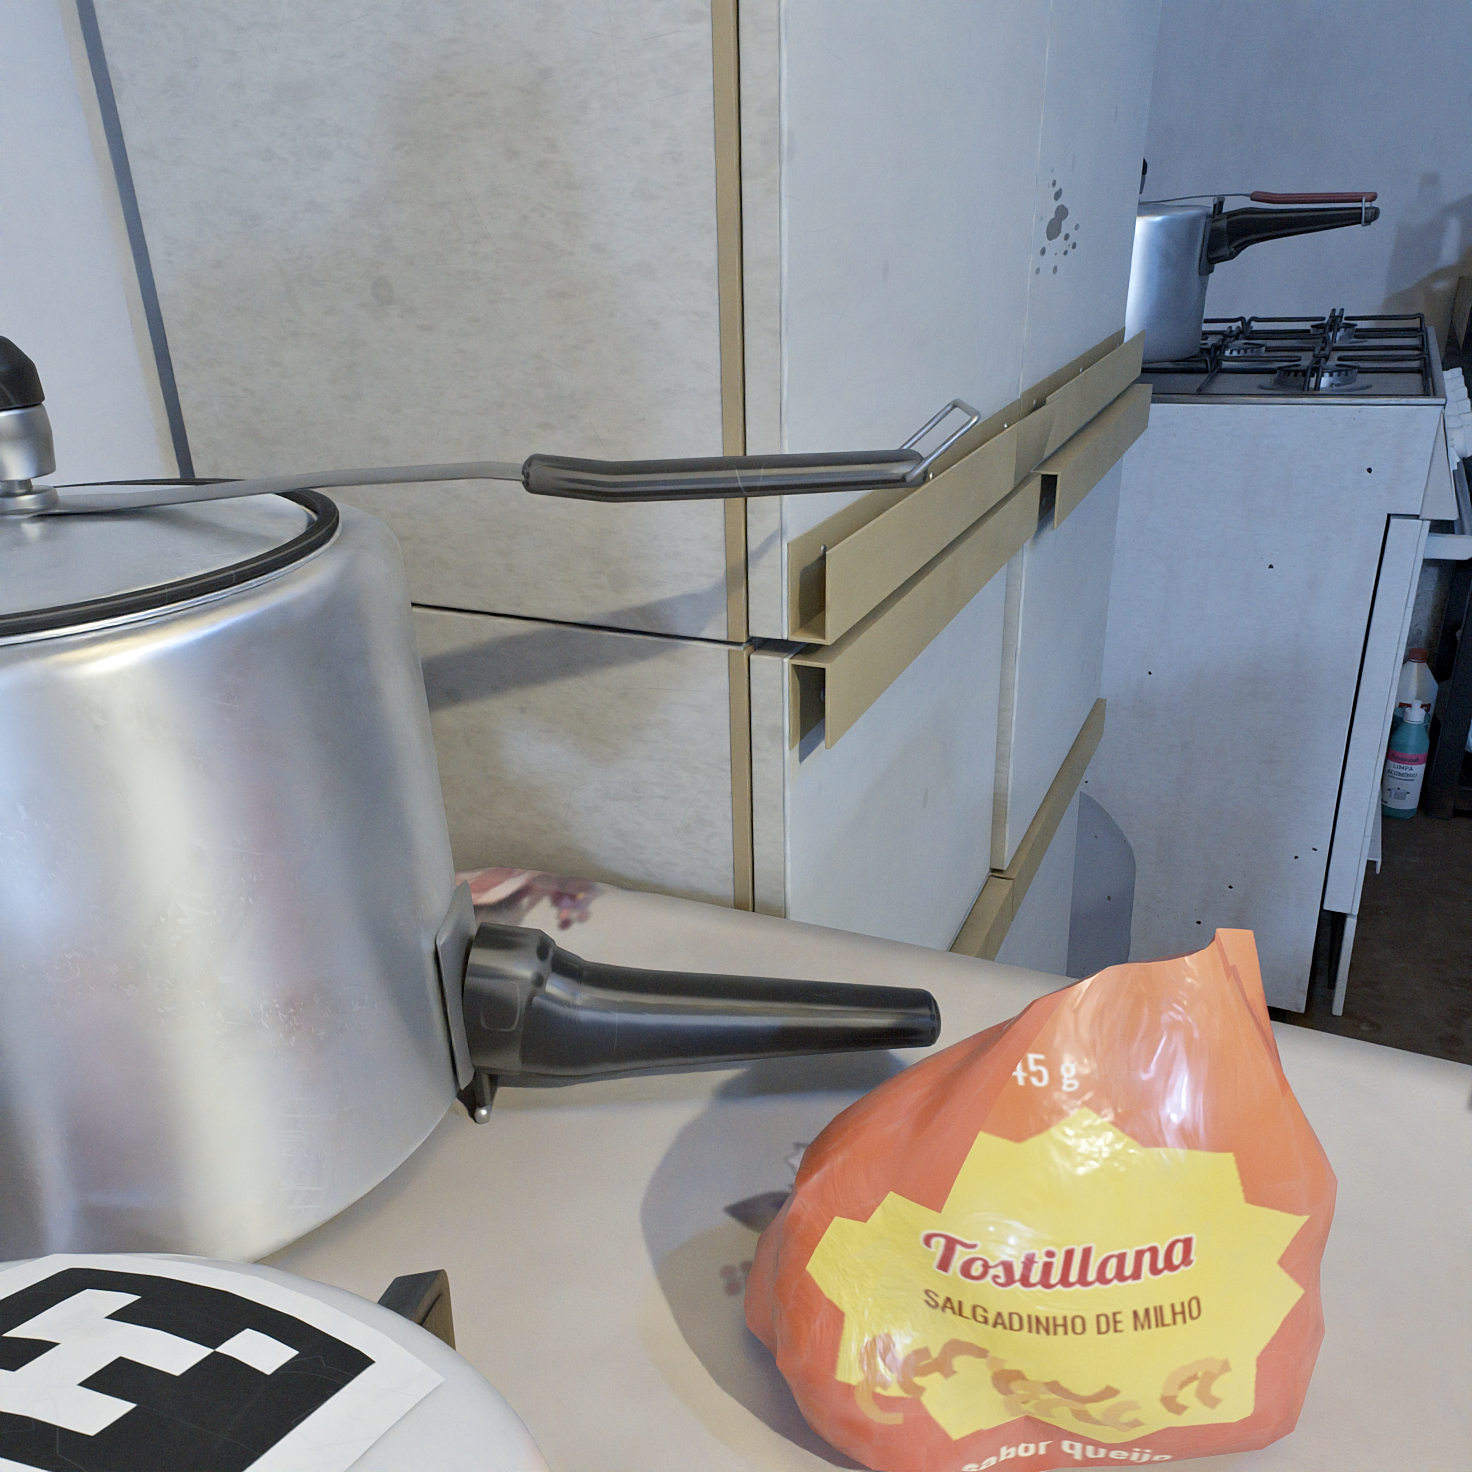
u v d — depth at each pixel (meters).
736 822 0.616
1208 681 1.763
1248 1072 0.360
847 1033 0.500
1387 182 2.644
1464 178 2.598
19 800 0.360
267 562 0.401
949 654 0.842
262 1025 0.413
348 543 0.445
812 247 0.539
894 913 0.802
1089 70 0.966
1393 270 2.687
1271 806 1.789
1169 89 2.729
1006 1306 0.352
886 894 0.779
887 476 0.433
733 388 0.541
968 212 0.738
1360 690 1.698
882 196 0.607
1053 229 0.934
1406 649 2.907
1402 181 2.634
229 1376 0.074
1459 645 2.420
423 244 0.576
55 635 0.359
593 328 0.557
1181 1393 0.354
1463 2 2.516
